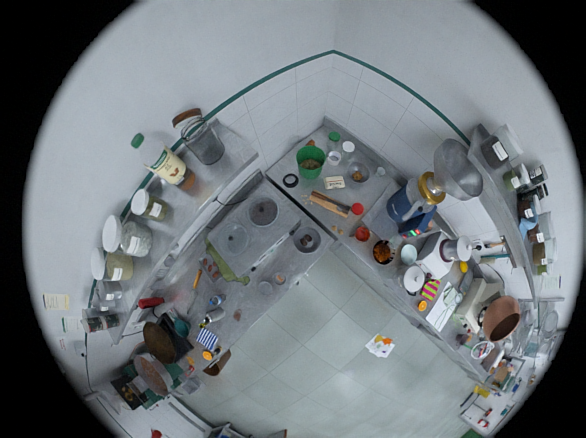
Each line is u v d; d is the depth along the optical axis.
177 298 0.980
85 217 0.265
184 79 0.319
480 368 0.759
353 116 0.986
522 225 0.322
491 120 0.323
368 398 1.512
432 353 1.617
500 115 0.264
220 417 1.384
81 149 0.152
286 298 1.824
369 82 0.680
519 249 0.482
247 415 1.436
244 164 0.531
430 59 0.343
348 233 1.070
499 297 0.613
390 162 1.081
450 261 0.854
